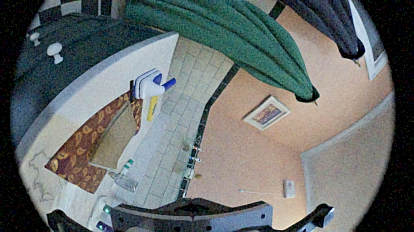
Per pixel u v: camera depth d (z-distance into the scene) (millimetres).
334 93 492
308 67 475
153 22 383
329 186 600
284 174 843
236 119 980
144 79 243
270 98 701
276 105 743
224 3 288
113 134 207
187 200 87
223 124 895
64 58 107
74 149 98
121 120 225
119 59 148
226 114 964
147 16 362
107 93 154
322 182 714
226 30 369
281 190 716
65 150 79
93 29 182
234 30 360
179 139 658
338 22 151
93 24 210
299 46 418
